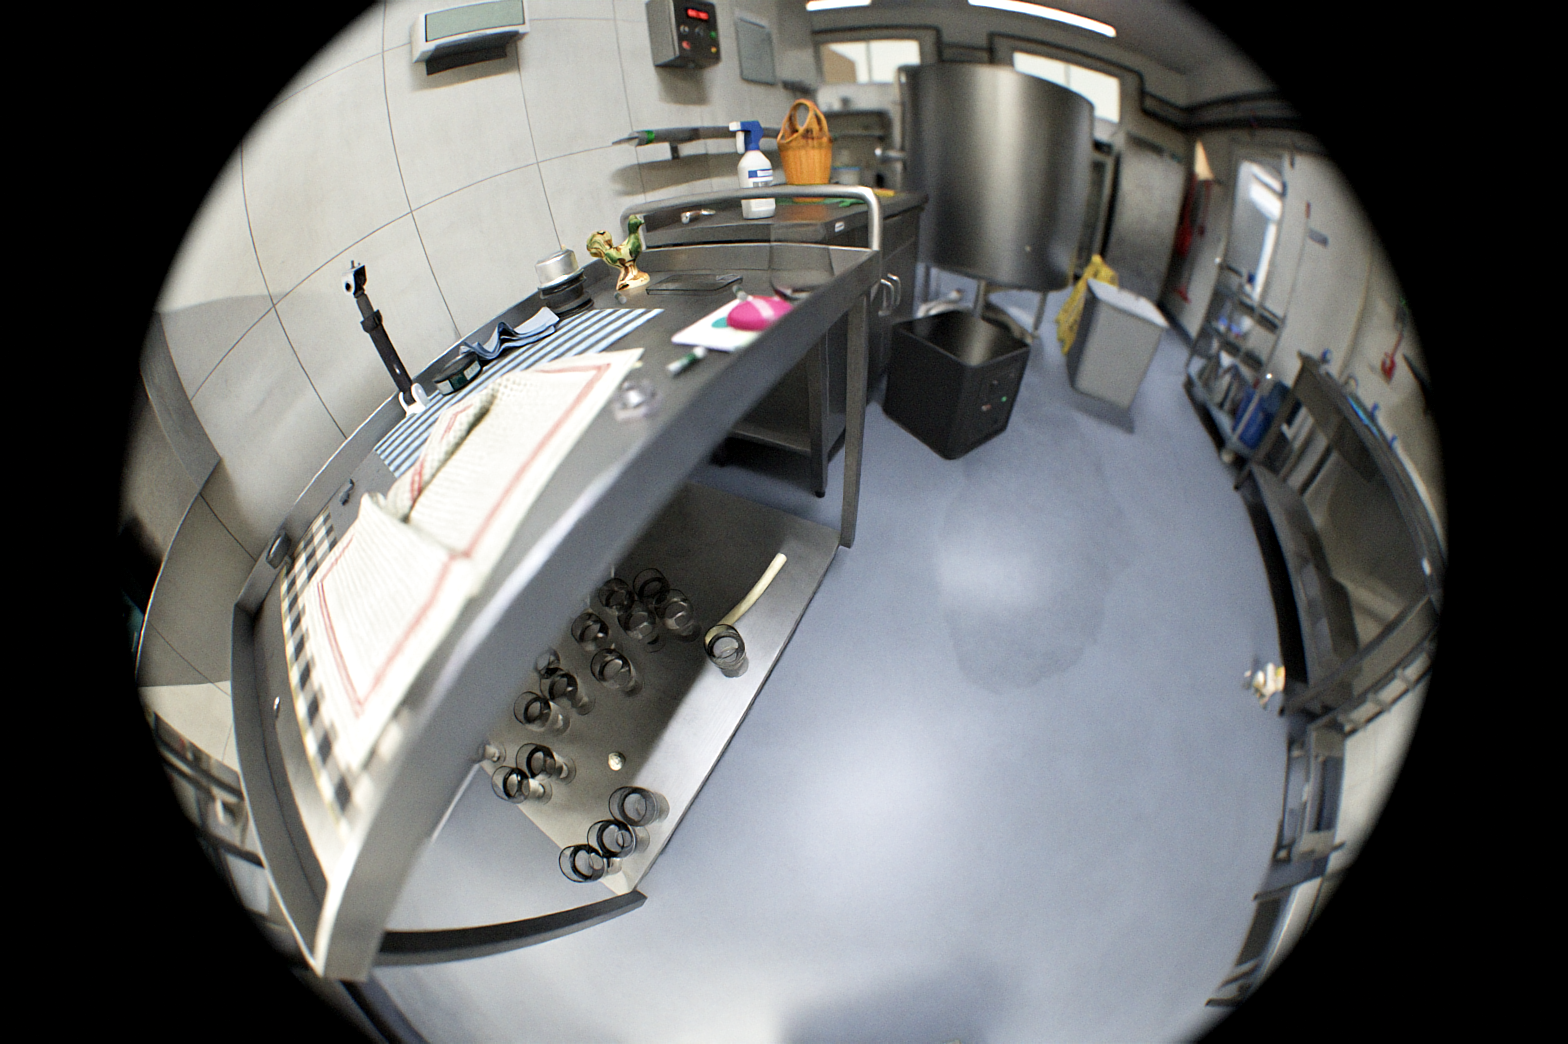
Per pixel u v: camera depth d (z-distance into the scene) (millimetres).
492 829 686
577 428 349
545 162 505
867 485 1367
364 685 187
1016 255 1388
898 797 752
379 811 102
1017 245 1349
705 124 779
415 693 191
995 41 1637
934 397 1306
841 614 1069
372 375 416
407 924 385
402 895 455
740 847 704
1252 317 989
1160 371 1931
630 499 250
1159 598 952
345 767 142
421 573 249
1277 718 531
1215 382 1480
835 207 844
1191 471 1299
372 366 410
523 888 590
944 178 1294
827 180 902
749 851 698
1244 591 874
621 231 709
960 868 618
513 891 578
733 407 324
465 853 621
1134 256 2469
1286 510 822
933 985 426
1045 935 445
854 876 643
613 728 761
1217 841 402
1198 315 2083
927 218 1525
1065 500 1254
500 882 587
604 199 681
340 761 144
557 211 600
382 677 194
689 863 679
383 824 102
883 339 1405
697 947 538
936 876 616
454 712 156
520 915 534
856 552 1195
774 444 1253
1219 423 1320
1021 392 1706
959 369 1141
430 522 293
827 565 1001
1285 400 757
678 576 1008
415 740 131
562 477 310
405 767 123
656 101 610
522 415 379
